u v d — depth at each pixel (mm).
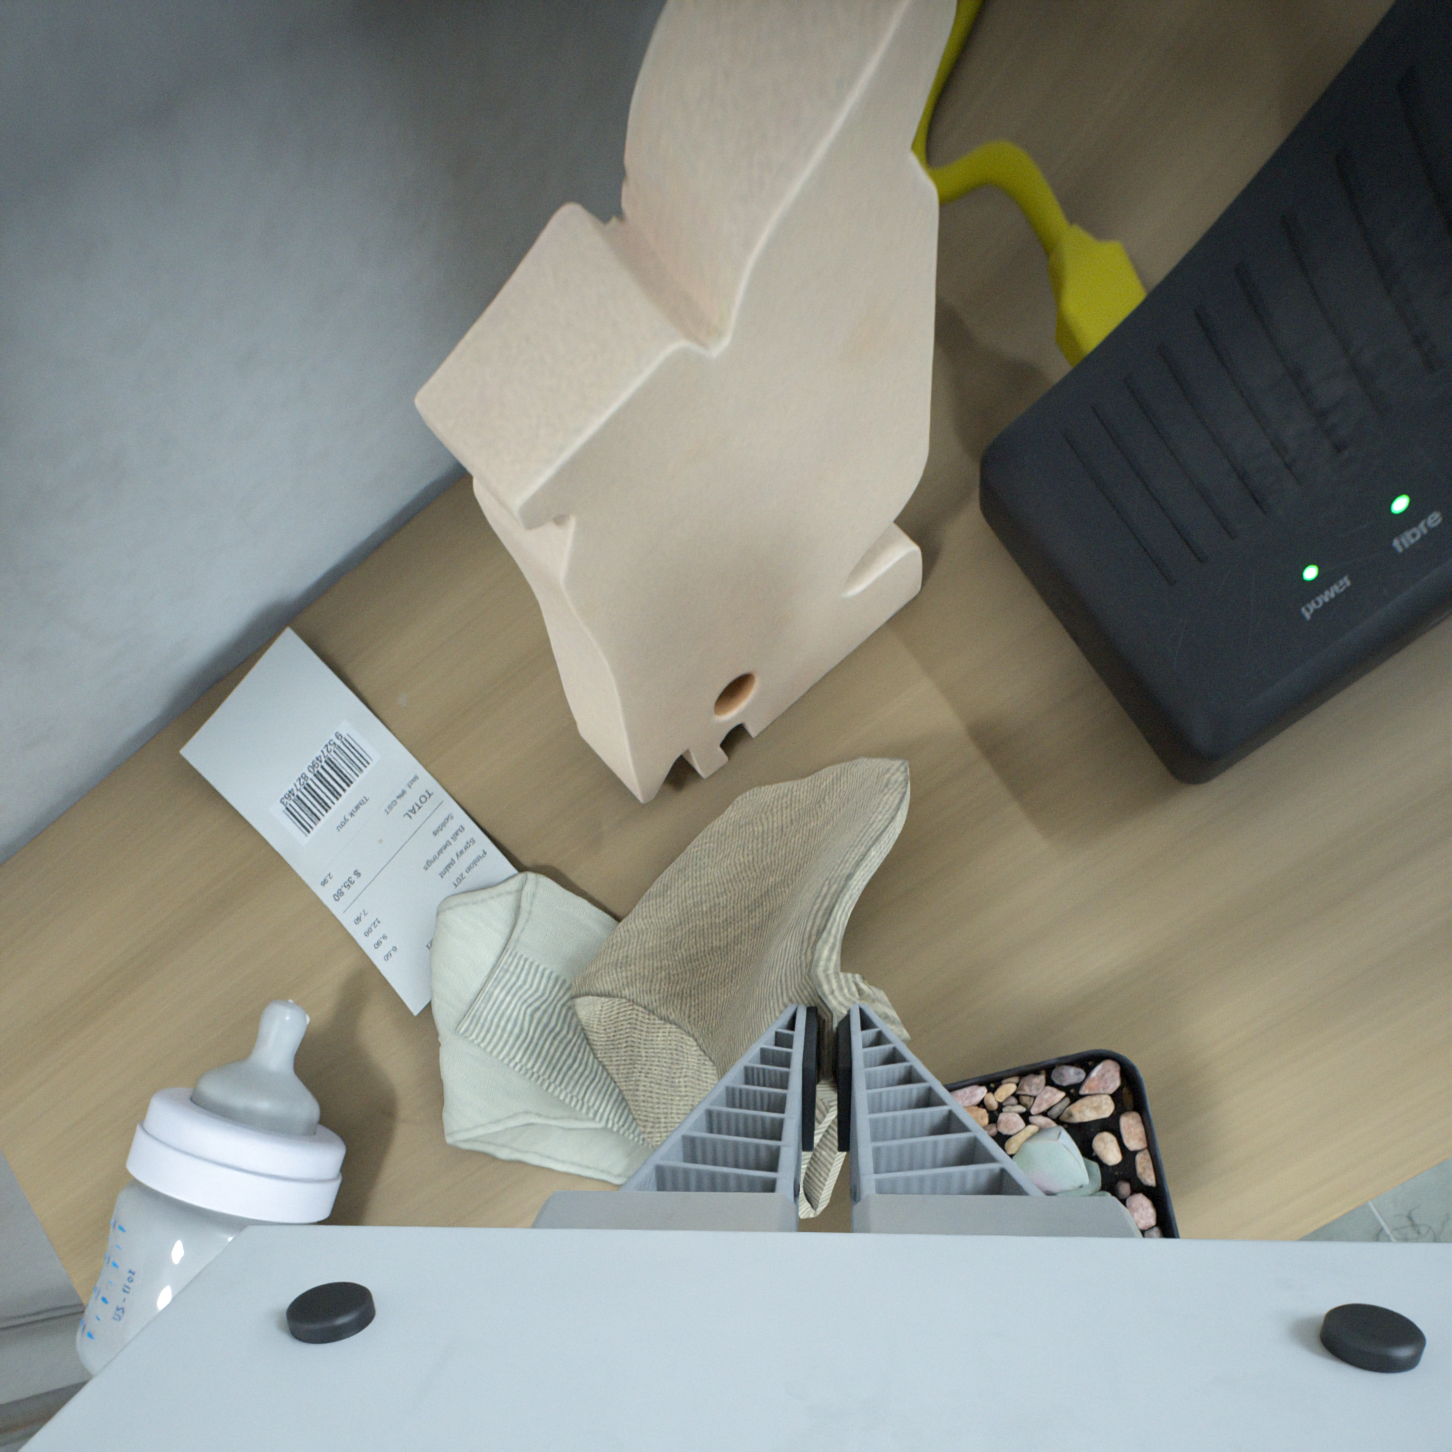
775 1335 73
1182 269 265
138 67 248
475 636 343
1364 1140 292
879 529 268
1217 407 263
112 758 380
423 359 309
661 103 180
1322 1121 294
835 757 319
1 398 273
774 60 175
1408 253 255
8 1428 820
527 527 193
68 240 258
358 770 354
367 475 331
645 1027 321
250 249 271
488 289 303
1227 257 262
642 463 198
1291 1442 62
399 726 351
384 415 317
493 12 268
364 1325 76
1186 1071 302
